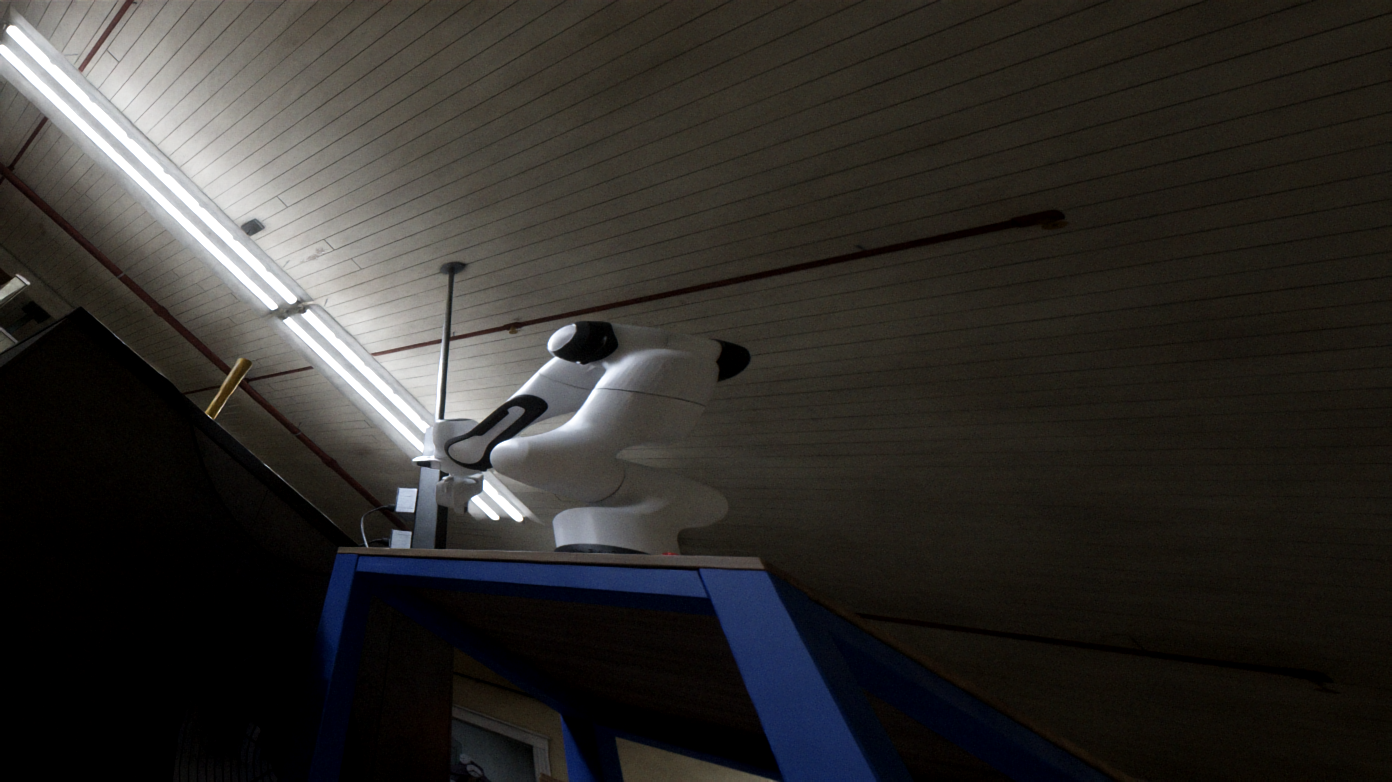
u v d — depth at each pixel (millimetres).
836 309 1703
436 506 1141
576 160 1761
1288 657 1782
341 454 3785
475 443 957
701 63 1450
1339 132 1069
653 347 713
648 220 1784
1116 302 1390
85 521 600
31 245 3813
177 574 640
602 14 1476
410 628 857
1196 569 1731
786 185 1545
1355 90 1030
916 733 396
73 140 2335
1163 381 1453
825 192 1514
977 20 1184
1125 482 1657
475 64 1707
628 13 1449
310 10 1830
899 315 1634
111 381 727
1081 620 2036
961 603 2233
